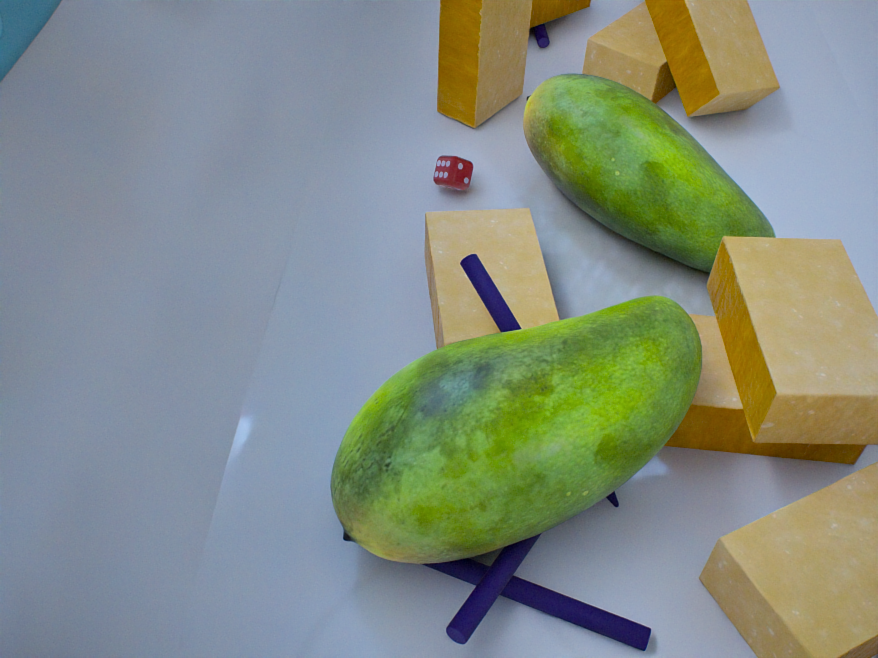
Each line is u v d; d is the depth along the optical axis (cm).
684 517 33.4
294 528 32.6
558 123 42.6
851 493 30.8
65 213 36.3
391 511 28.1
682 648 29.8
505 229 40.4
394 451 28.4
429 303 41.0
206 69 49.8
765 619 28.4
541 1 57.1
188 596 30.6
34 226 34.5
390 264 42.8
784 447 34.9
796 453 35.1
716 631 30.2
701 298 41.7
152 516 32.4
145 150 42.6
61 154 36.7
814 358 31.5
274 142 49.0
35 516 30.7
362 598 30.7
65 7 37.4
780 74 56.4
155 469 33.8
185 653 29.2
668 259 43.5
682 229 39.9
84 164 38.0
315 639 29.6
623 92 42.8
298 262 42.7
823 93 55.0
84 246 37.1
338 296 41.1
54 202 35.8
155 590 30.5
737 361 34.2
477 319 36.4
